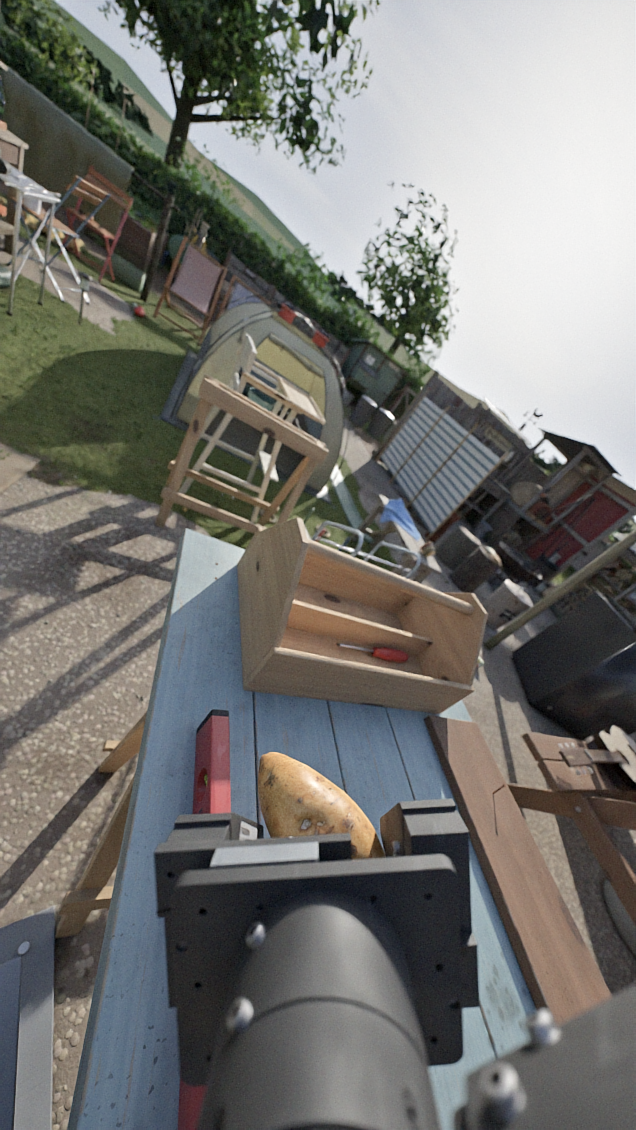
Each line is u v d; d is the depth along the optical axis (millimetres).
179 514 1973
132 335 3486
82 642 1198
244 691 525
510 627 3014
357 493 4142
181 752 418
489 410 5886
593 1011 71
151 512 1851
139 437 2273
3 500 1399
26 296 2747
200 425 1622
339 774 520
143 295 4546
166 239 6531
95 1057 250
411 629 887
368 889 125
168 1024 278
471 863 545
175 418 2752
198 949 124
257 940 113
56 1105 626
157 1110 250
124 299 4153
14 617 1131
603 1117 55
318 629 690
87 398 2249
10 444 1619
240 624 608
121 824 604
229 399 1587
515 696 2825
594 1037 65
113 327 3344
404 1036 93
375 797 528
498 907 514
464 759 675
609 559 2572
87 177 3768
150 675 1253
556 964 486
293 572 494
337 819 217
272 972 102
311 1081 78
